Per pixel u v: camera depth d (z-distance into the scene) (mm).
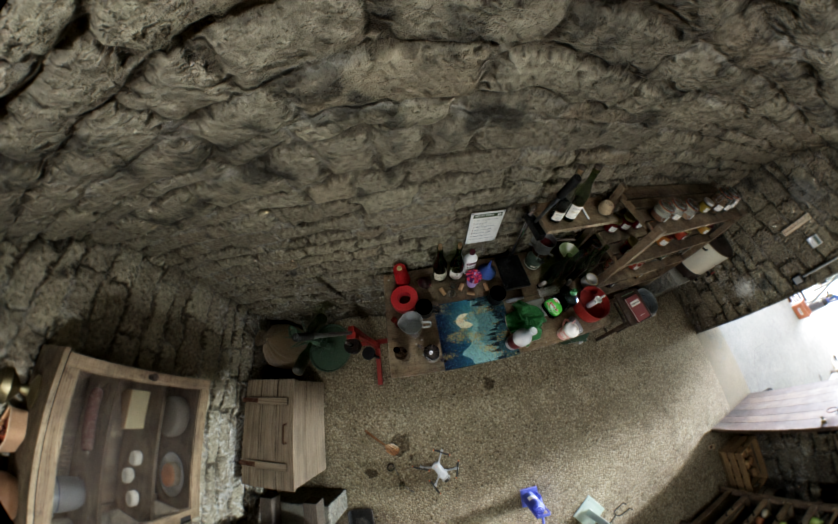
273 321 1746
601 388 1390
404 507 1070
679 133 511
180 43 130
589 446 1162
